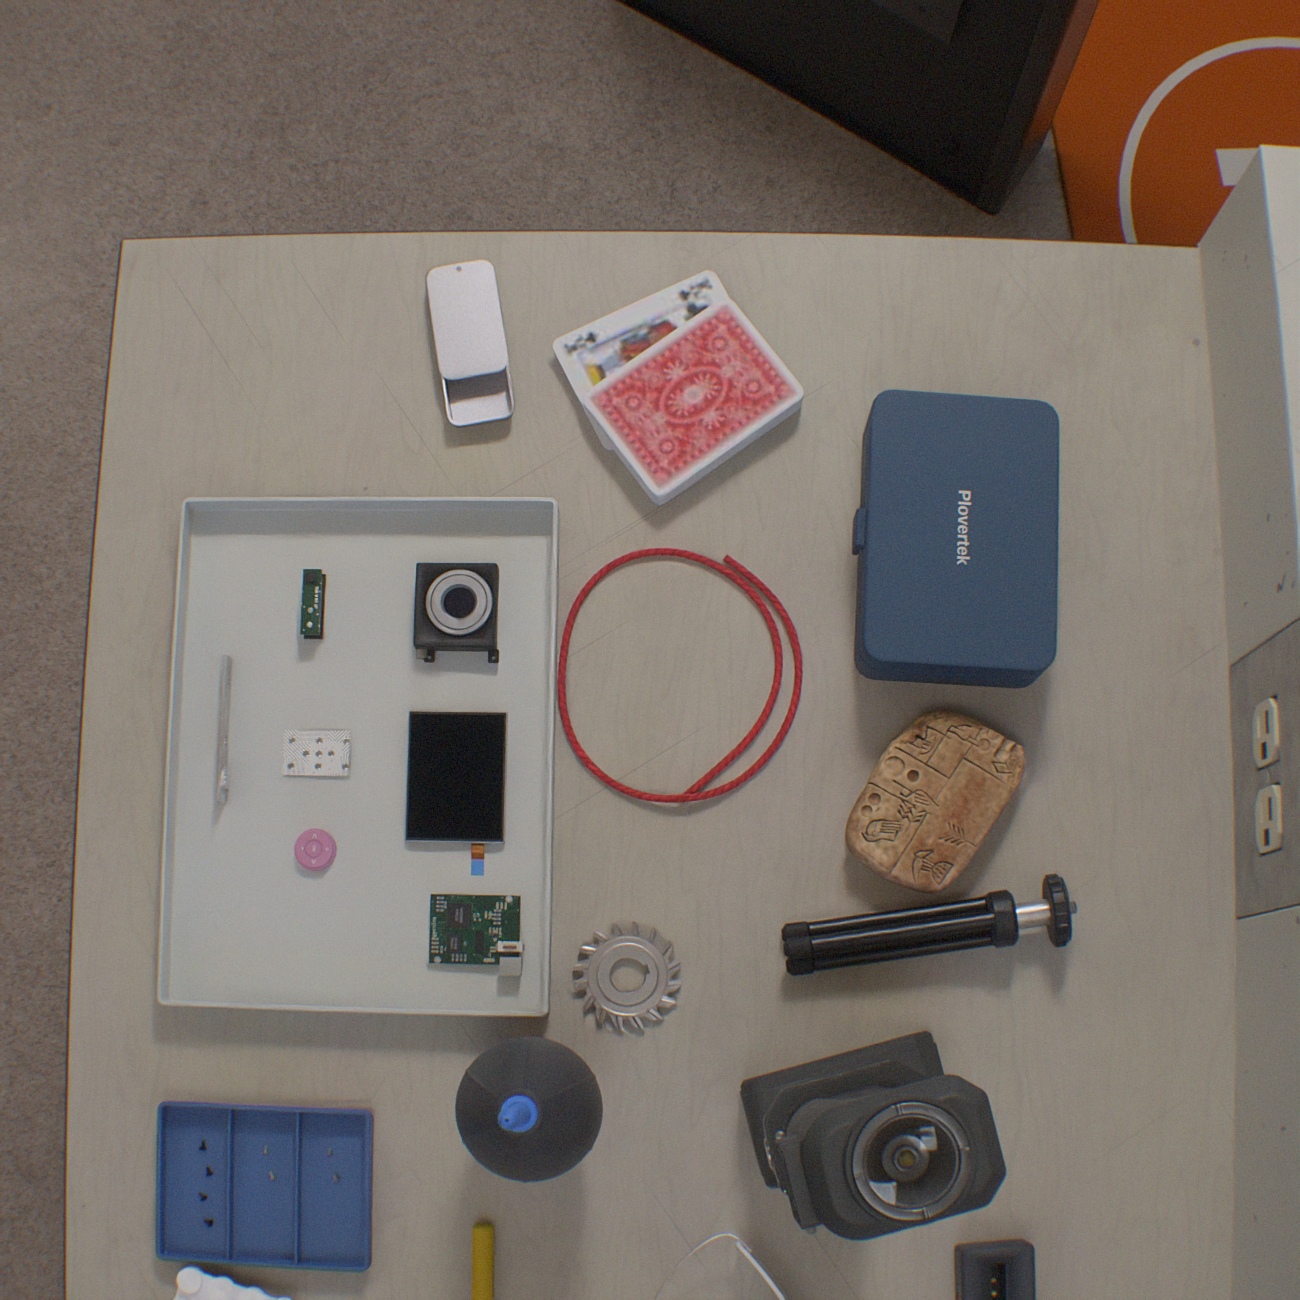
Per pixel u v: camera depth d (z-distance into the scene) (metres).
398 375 0.949
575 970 0.888
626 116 1.793
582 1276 0.864
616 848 0.902
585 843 0.903
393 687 0.917
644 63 1.803
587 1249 0.867
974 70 1.566
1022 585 0.874
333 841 0.901
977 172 1.727
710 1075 0.881
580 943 0.894
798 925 0.884
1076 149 1.766
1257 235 0.847
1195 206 1.753
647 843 0.902
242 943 0.896
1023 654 0.867
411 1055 0.886
